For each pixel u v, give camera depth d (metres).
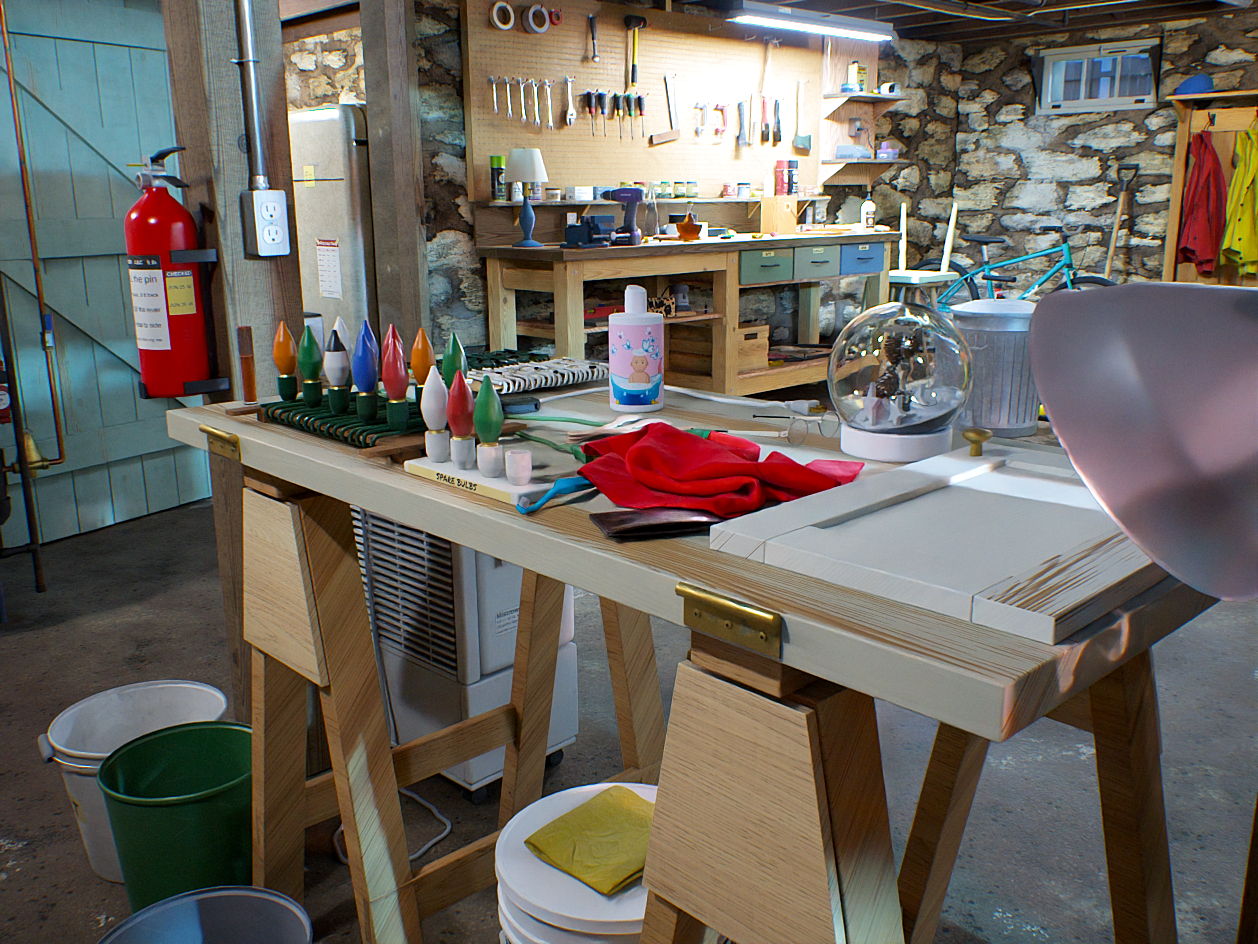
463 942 1.737
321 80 6.712
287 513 1.328
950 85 7.405
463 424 1.077
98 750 2.014
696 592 0.787
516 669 1.874
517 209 5.086
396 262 5.086
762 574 0.821
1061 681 0.682
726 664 0.821
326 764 2.138
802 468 1.000
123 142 3.819
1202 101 6.443
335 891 1.869
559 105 5.186
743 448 1.181
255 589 1.435
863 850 0.816
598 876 1.257
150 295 1.803
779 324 6.665
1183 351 0.599
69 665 2.789
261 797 1.573
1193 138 6.329
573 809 1.383
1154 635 0.775
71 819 2.095
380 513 1.114
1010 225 7.386
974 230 7.590
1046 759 2.275
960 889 1.855
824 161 6.531
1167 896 1.158
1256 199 6.143
